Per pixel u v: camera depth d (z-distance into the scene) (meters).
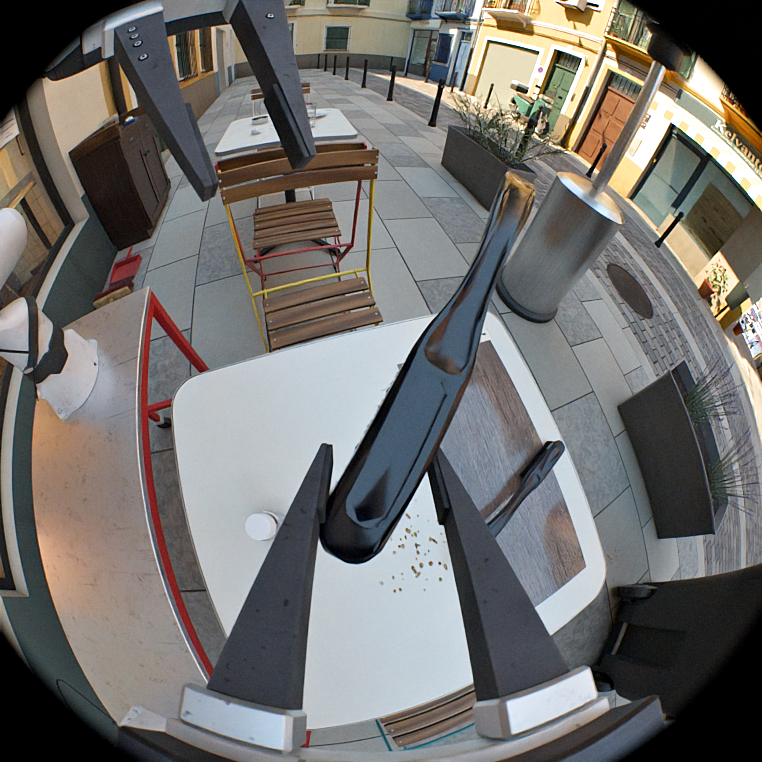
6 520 0.308
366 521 0.087
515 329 1.493
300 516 0.077
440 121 3.390
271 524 0.269
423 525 0.356
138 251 1.502
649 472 1.126
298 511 0.079
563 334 1.536
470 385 0.455
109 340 0.428
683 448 0.889
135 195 1.216
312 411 0.410
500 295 1.574
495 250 0.119
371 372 0.447
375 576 0.320
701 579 0.425
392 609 0.300
